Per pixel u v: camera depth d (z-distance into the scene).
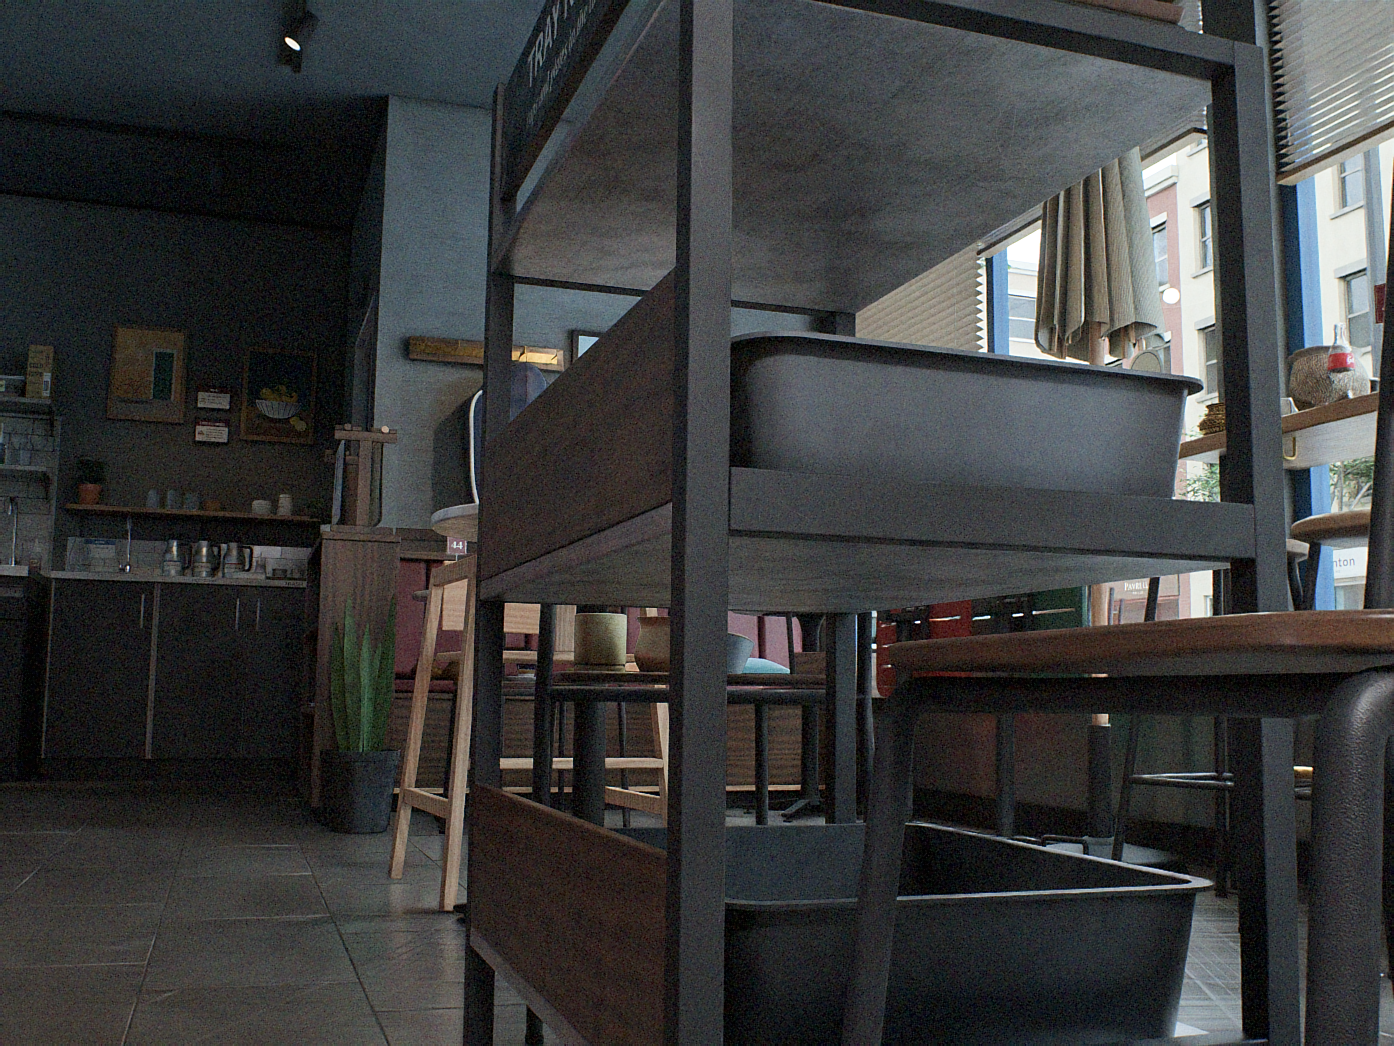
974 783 4.529
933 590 1.332
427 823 4.331
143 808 4.661
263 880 2.975
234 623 6.167
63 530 6.458
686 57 0.909
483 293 5.456
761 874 1.420
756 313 5.838
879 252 1.516
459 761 2.658
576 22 1.275
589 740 2.447
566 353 5.542
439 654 3.039
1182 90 1.096
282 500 6.691
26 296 6.514
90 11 4.738
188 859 3.307
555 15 1.370
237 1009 1.769
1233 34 3.482
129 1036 1.616
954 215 1.395
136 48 5.020
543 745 1.712
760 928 0.909
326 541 4.278
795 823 4.515
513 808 1.325
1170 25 1.118
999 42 1.022
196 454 6.695
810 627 4.814
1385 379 0.903
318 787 4.190
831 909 0.922
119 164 6.152
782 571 1.149
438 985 1.943
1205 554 0.989
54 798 4.975
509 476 1.430
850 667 1.708
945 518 0.922
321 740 4.208
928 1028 0.944
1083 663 0.562
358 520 4.375
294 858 3.372
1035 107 1.134
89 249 6.631
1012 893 0.959
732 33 0.909
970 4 0.974
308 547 6.822
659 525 0.913
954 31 1.006
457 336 5.403
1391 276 0.913
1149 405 1.054
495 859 1.399
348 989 1.906
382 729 4.084
